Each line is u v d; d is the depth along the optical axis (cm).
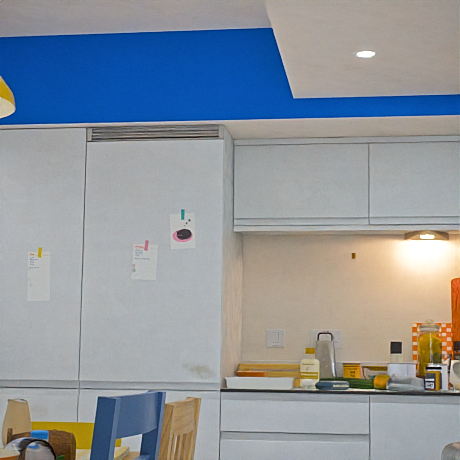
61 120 423.6
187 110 416.3
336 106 407.5
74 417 412.2
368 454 393.5
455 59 355.0
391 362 431.4
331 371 452.4
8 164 430.9
